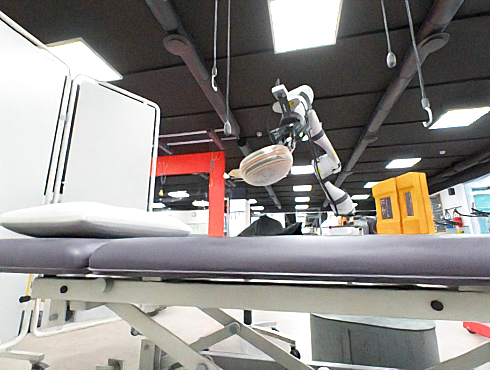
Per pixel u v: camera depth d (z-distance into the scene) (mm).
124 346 1444
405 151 6051
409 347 835
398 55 2960
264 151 689
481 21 2464
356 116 4377
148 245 390
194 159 6124
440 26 2231
